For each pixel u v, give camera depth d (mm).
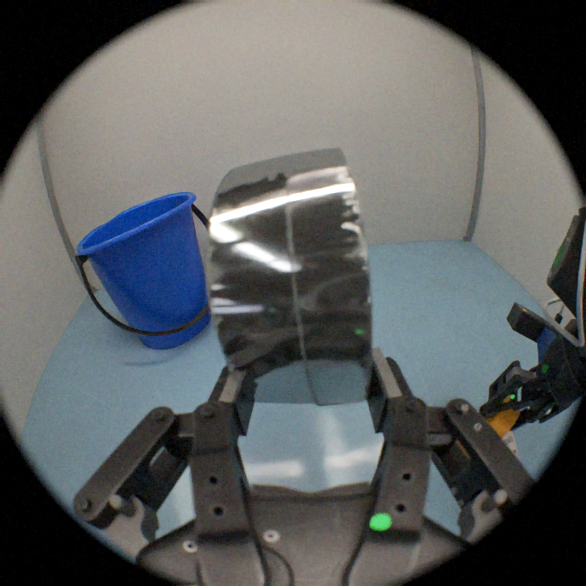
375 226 689
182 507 196
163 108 390
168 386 371
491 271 563
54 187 407
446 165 559
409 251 682
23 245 318
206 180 544
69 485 154
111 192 496
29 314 345
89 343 461
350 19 252
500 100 286
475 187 603
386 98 431
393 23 238
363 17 240
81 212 499
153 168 490
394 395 72
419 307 478
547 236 335
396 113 460
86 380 365
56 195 427
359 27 271
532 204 365
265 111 450
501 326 387
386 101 438
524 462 141
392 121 477
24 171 248
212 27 249
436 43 257
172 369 402
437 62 314
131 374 389
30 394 278
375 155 546
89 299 639
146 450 50
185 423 69
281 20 260
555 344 97
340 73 386
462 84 349
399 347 401
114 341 467
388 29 261
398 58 334
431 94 403
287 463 261
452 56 278
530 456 141
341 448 272
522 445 168
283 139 504
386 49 318
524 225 427
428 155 541
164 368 404
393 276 581
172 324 414
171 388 367
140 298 351
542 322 139
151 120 402
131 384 370
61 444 220
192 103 401
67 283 545
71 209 480
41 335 388
